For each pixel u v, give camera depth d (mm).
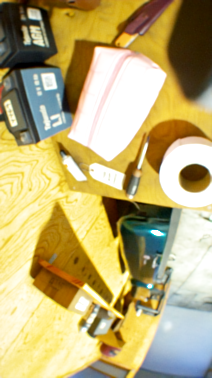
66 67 266
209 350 2232
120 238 621
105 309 717
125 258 727
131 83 161
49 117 293
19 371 266
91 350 1119
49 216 500
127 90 168
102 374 2506
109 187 473
